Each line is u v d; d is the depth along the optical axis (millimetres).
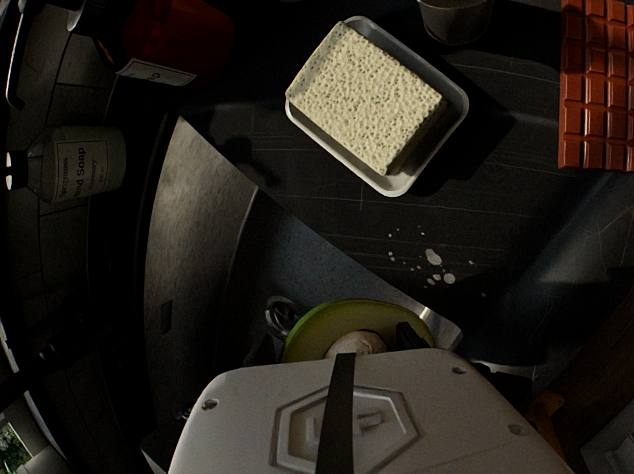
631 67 203
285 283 412
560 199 228
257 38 126
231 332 395
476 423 65
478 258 226
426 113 152
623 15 186
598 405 1601
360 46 128
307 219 183
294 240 397
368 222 197
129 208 111
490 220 220
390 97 143
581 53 190
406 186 183
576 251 244
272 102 149
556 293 251
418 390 75
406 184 183
